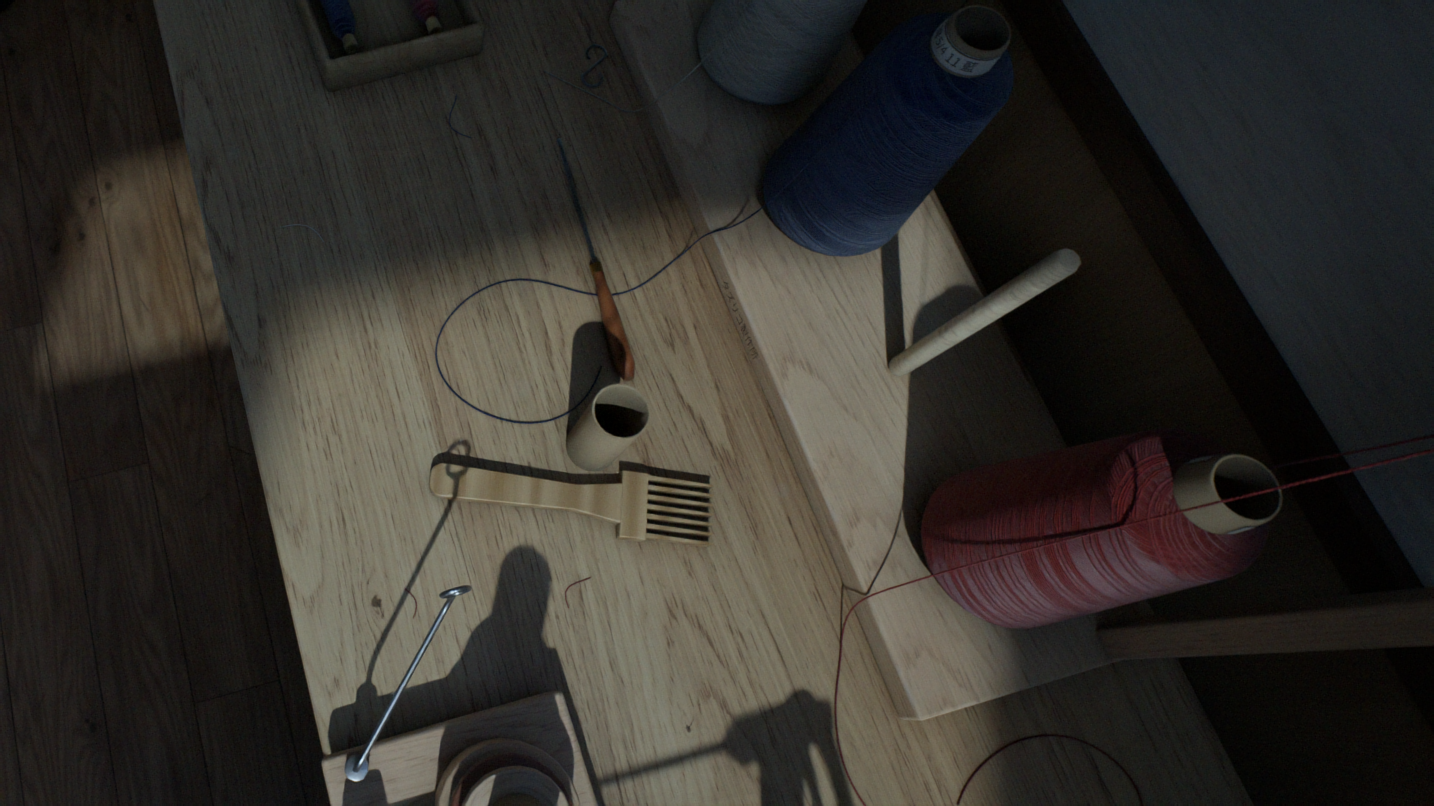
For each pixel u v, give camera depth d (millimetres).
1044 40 539
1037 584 449
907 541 534
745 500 562
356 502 557
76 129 1574
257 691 1283
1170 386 521
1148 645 486
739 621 539
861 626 538
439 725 491
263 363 584
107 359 1439
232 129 641
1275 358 458
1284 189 438
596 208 626
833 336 575
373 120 646
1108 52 508
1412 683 431
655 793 507
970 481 498
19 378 1425
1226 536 381
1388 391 417
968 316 490
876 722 522
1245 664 518
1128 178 509
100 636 1302
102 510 1361
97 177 1544
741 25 573
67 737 1258
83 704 1272
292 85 654
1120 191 516
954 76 453
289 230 616
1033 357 613
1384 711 452
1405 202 393
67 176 1544
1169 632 471
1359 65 397
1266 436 470
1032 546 441
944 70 454
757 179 611
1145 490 390
